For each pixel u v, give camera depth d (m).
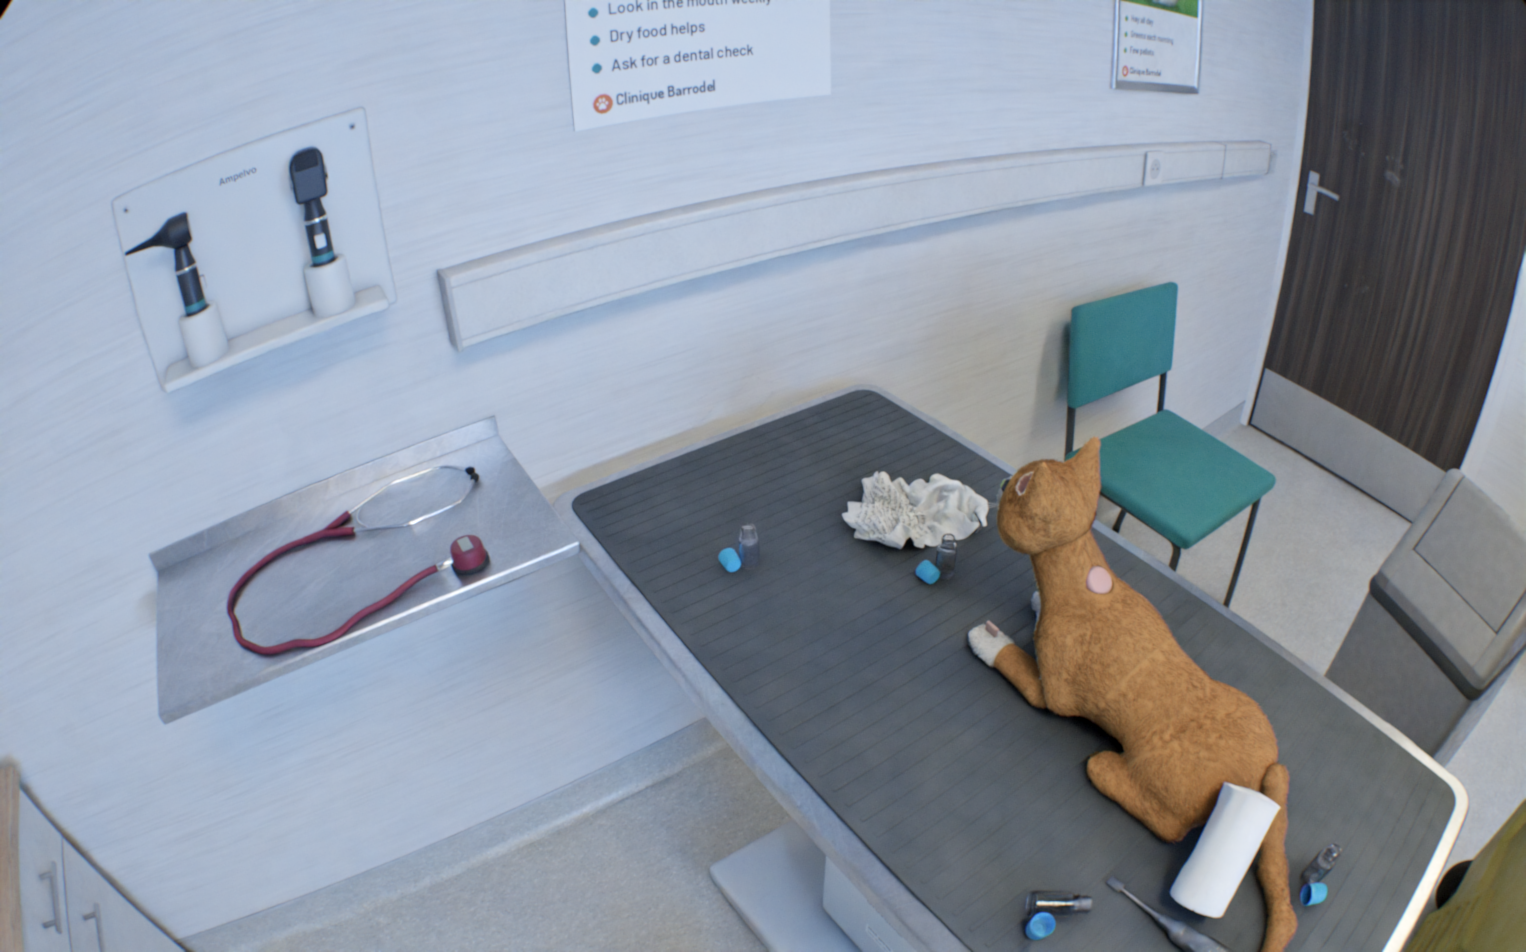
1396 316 2.118
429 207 0.917
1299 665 0.828
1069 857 0.664
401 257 0.927
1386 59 1.736
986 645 0.863
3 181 0.527
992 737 0.791
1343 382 2.408
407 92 0.824
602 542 1.069
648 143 1.048
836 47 1.129
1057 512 0.749
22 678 0.769
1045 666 0.777
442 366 1.034
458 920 1.392
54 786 0.852
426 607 0.843
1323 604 2.025
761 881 1.423
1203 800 0.625
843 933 1.323
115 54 0.560
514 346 1.085
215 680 0.729
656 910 1.442
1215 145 1.805
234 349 0.782
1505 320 1.712
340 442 0.990
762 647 0.909
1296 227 2.359
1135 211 1.785
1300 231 2.351
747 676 0.875
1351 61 1.862
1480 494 1.055
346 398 0.968
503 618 1.291
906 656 0.891
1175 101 1.687
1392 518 2.337
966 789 0.741
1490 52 1.353
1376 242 2.087
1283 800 0.601
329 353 0.926
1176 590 0.952
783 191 1.176
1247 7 1.702
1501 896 0.723
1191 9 1.556
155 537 0.863
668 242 1.092
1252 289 2.429
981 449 1.235
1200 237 2.041
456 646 1.259
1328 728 0.738
